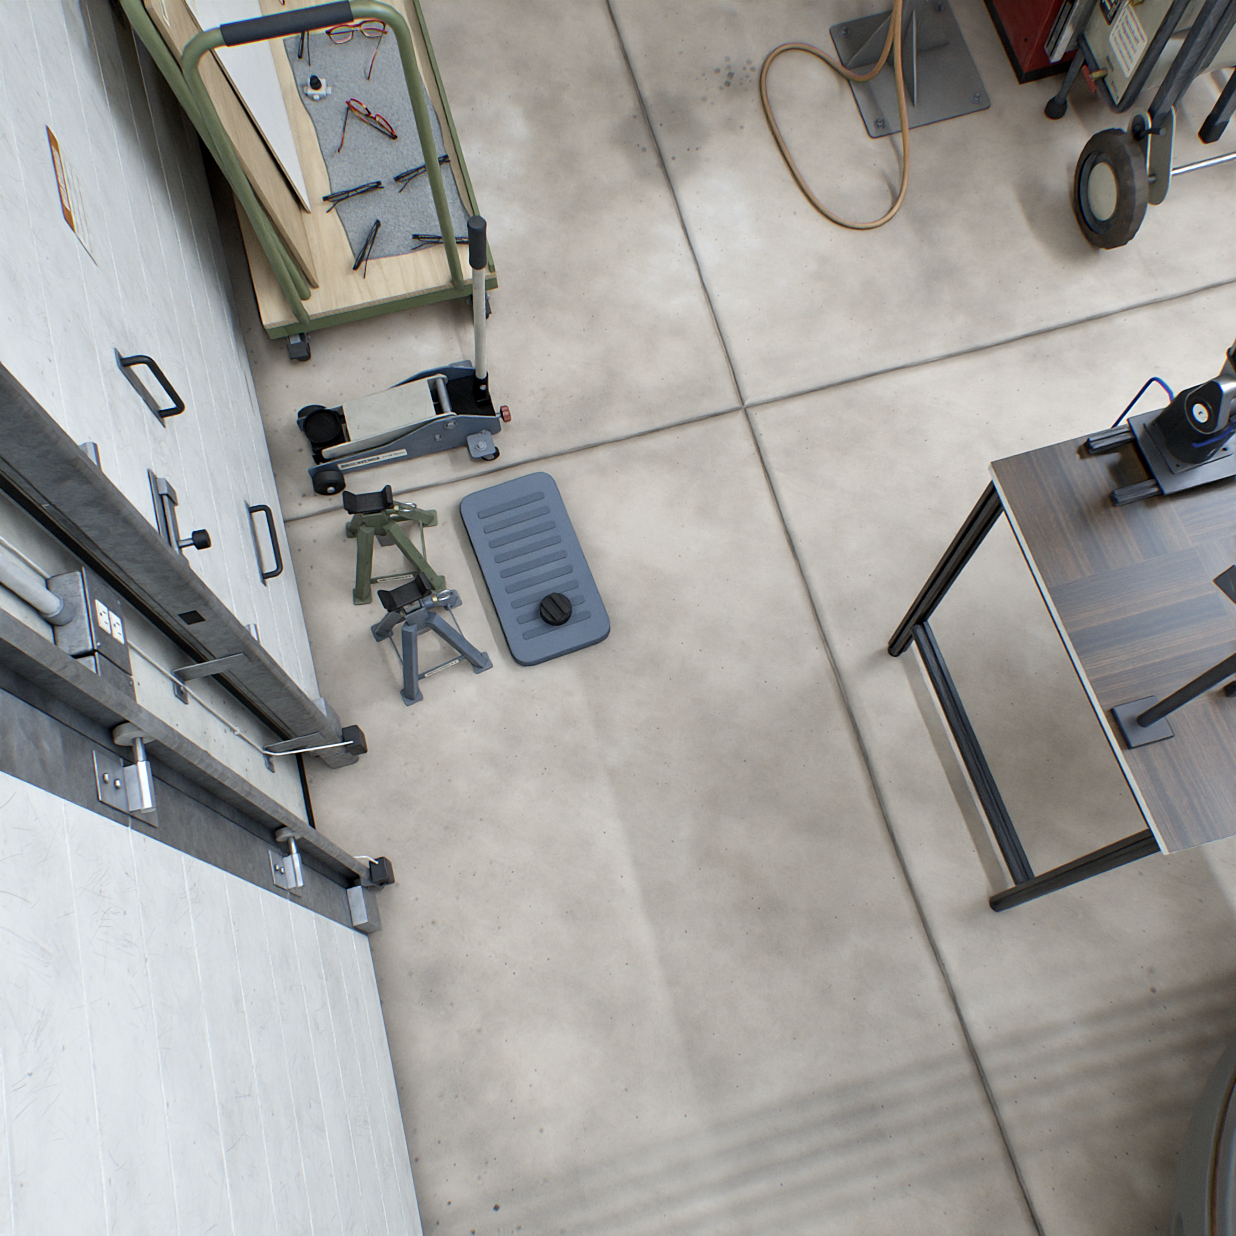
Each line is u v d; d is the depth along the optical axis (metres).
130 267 1.943
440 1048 2.356
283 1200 1.475
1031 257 2.916
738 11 3.157
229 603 1.971
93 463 1.308
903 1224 2.255
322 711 2.408
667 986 2.388
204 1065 1.315
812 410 2.795
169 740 1.316
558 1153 2.295
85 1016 1.059
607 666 2.601
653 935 2.419
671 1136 2.303
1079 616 1.746
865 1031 2.359
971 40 3.117
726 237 2.946
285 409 2.808
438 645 2.620
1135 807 2.494
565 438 2.778
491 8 3.168
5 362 1.286
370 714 2.571
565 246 2.943
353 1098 1.950
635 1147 2.297
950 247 2.929
